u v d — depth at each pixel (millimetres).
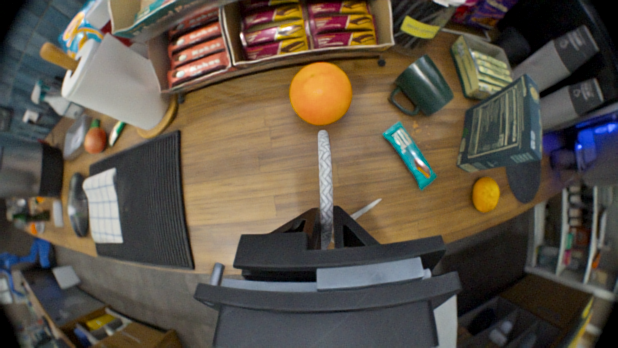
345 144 353
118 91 224
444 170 336
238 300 62
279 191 354
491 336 675
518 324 627
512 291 890
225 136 370
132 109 279
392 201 339
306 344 50
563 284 484
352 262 68
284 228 102
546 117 239
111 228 357
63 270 1187
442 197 333
